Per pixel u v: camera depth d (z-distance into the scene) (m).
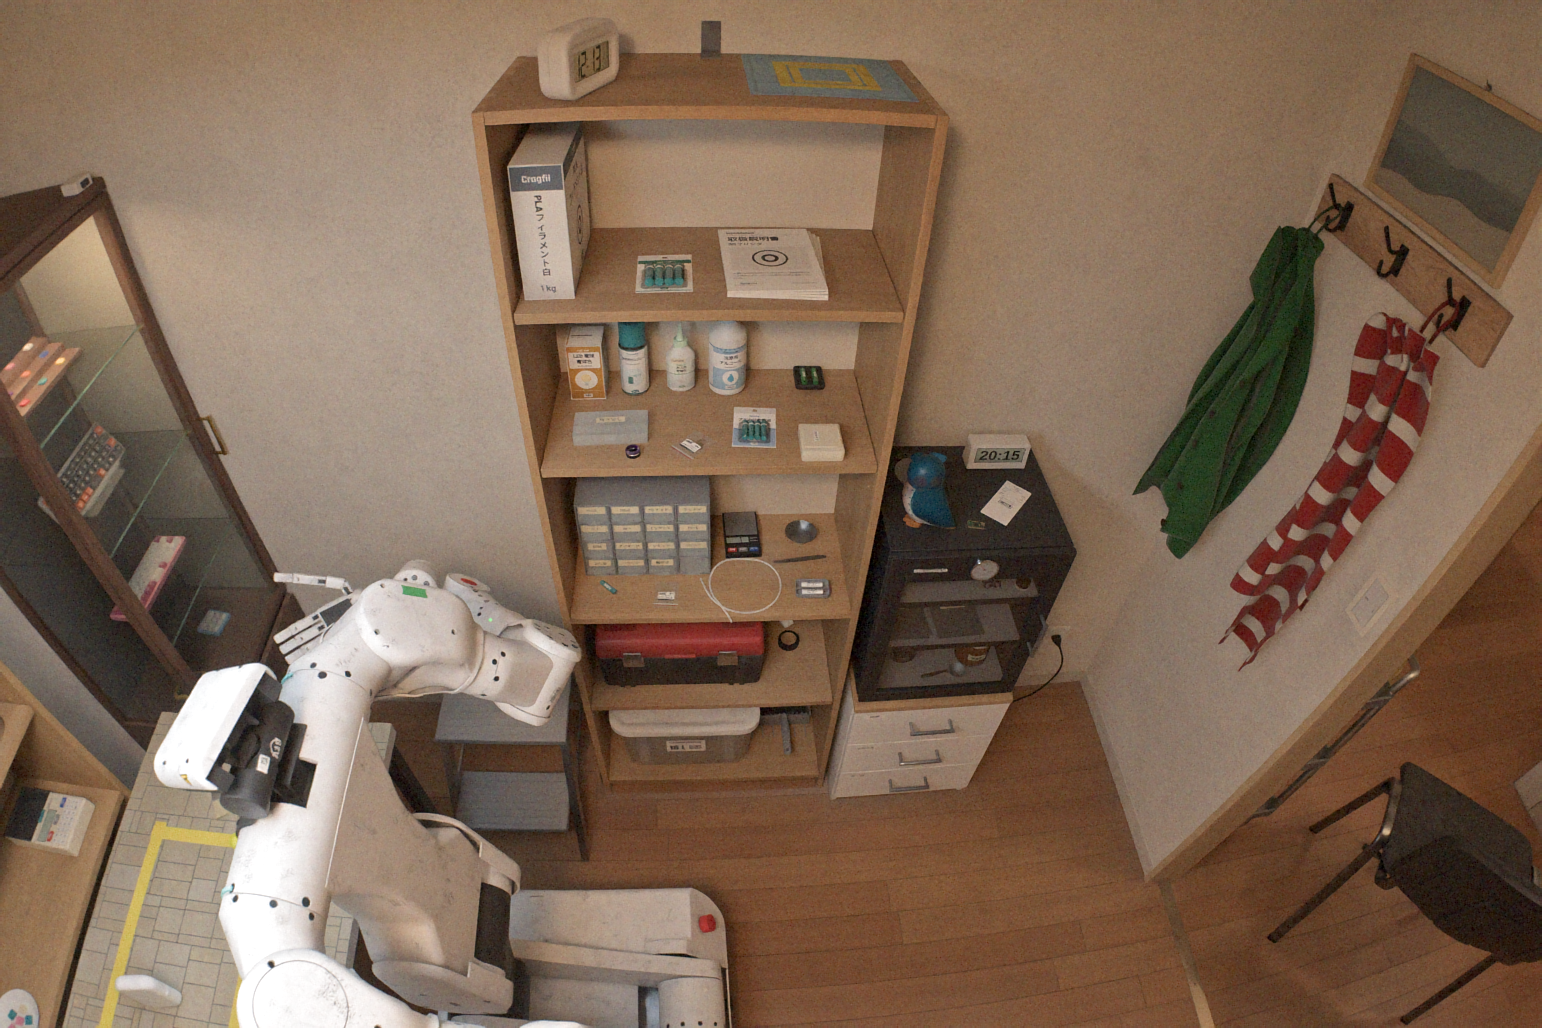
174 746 0.594
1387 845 1.568
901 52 1.164
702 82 1.011
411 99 1.143
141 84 1.034
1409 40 1.038
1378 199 1.185
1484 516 0.996
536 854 1.996
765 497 1.806
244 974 0.547
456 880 0.939
